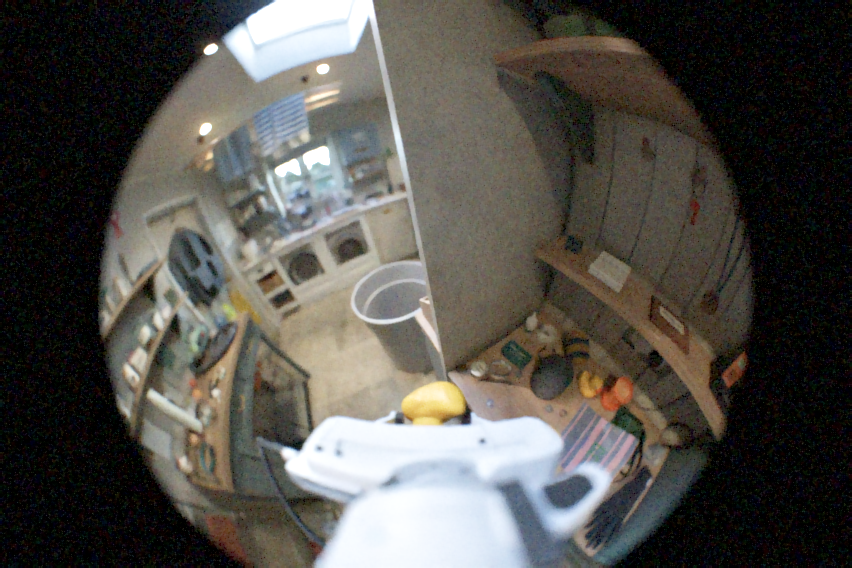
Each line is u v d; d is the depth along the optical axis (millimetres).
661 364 195
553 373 362
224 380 494
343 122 1607
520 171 258
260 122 537
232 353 622
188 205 634
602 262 293
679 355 102
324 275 2146
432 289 323
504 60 95
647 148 85
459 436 123
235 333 716
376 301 1358
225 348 619
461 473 80
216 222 1087
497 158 228
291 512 50
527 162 252
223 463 201
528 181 279
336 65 553
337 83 630
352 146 1782
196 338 564
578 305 458
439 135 178
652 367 226
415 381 1363
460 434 126
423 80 122
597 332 409
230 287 1337
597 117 154
